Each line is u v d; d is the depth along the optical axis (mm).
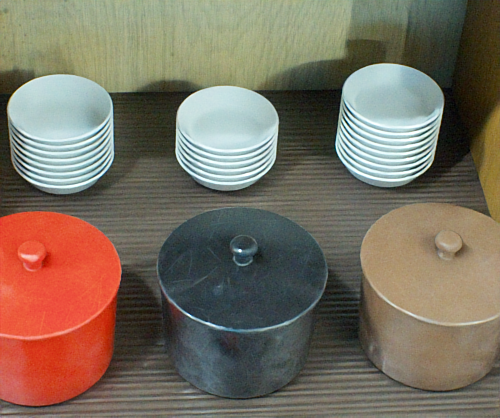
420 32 1262
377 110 1174
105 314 971
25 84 1159
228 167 1148
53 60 1247
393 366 1024
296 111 1273
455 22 1258
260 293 970
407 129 1134
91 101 1167
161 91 1283
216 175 1153
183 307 963
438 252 1005
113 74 1264
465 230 1029
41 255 962
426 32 1263
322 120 1266
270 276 981
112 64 1256
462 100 1267
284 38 1253
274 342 971
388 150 1152
